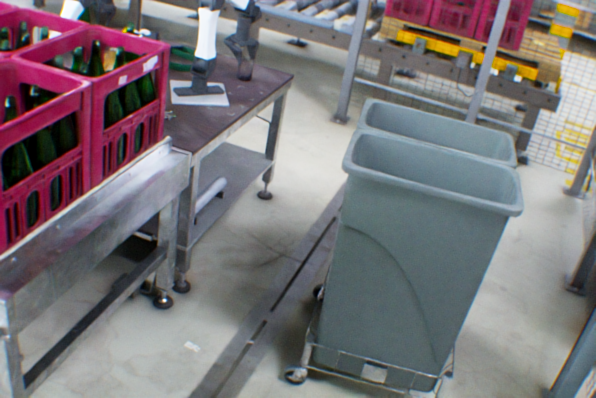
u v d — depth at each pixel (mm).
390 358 2078
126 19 5376
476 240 1798
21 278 1504
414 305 1955
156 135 2107
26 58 1777
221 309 2500
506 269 3068
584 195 3929
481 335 2618
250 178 2963
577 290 2995
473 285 1876
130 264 2634
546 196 3820
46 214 1636
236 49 2699
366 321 2026
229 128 2434
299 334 2454
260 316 2504
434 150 1957
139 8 4685
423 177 2005
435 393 2140
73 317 2313
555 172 4147
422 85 5132
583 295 2978
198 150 2215
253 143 3753
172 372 2179
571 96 5661
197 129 2323
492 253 1820
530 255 3214
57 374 2071
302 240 2995
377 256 1900
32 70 1687
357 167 1761
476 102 3862
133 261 2654
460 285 1882
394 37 3895
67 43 1936
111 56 2580
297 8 4758
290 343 2404
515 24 3991
